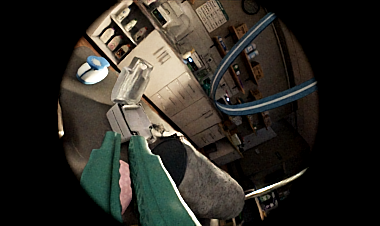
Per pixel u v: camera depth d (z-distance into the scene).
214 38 1.789
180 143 0.310
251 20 1.700
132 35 1.455
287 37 1.739
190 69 1.649
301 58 1.702
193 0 1.390
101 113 0.330
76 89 0.288
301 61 1.755
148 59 1.506
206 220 0.463
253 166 3.628
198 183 0.250
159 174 0.052
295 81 2.294
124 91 0.366
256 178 3.681
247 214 3.248
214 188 0.299
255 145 4.073
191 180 0.236
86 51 0.376
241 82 2.204
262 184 4.080
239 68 2.176
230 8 1.606
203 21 1.713
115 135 0.078
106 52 1.450
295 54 1.808
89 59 0.288
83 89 0.309
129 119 0.364
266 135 4.078
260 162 3.577
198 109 1.993
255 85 2.385
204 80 2.068
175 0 1.529
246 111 0.257
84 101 0.297
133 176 0.057
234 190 0.408
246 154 4.066
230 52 0.206
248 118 2.638
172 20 1.609
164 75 1.640
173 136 0.561
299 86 0.251
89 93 0.323
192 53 1.726
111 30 1.399
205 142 2.441
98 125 0.303
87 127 0.273
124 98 0.369
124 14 1.247
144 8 1.200
